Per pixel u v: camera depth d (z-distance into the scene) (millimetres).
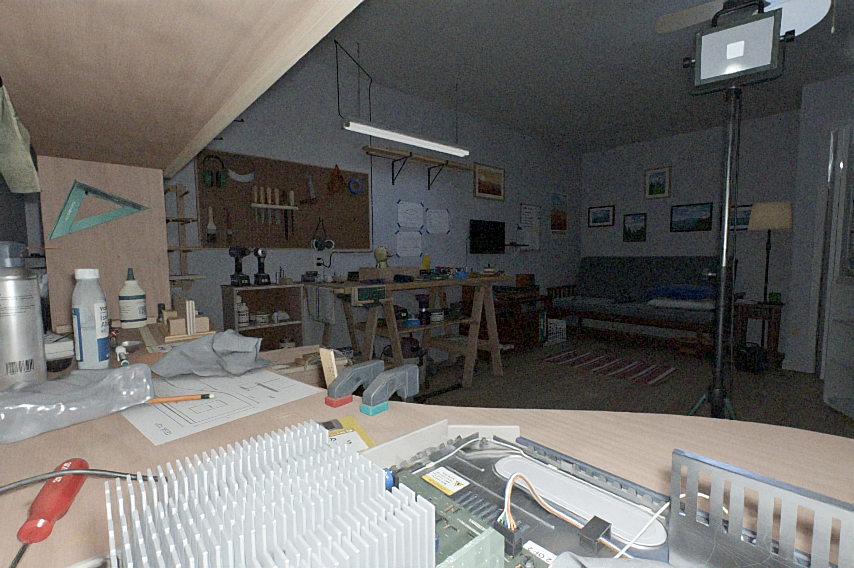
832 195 3072
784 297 3973
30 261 1252
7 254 591
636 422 469
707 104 3663
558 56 2749
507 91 3332
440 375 3347
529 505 288
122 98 676
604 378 3229
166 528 140
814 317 3285
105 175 1136
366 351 2421
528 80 3125
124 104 702
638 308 4125
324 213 2914
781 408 2578
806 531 283
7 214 1415
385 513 154
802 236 3320
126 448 415
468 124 3895
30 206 1889
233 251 2357
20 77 594
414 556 148
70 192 1072
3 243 593
